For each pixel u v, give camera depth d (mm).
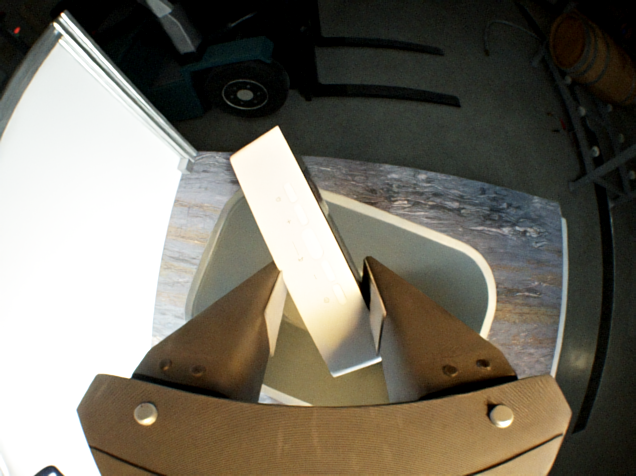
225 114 1786
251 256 445
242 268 426
